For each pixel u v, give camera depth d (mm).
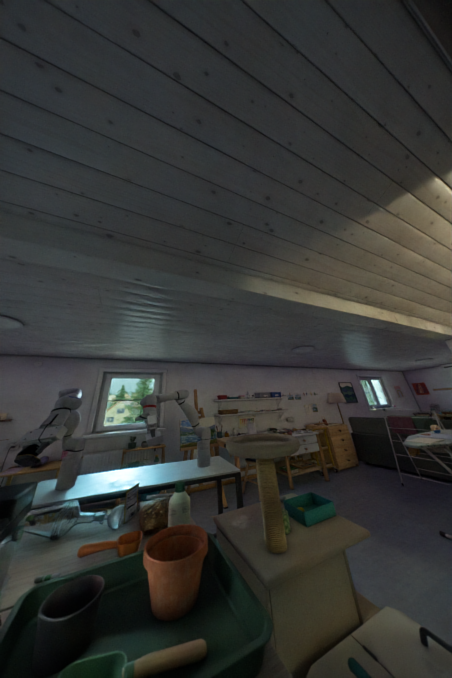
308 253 1242
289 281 1371
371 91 776
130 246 974
